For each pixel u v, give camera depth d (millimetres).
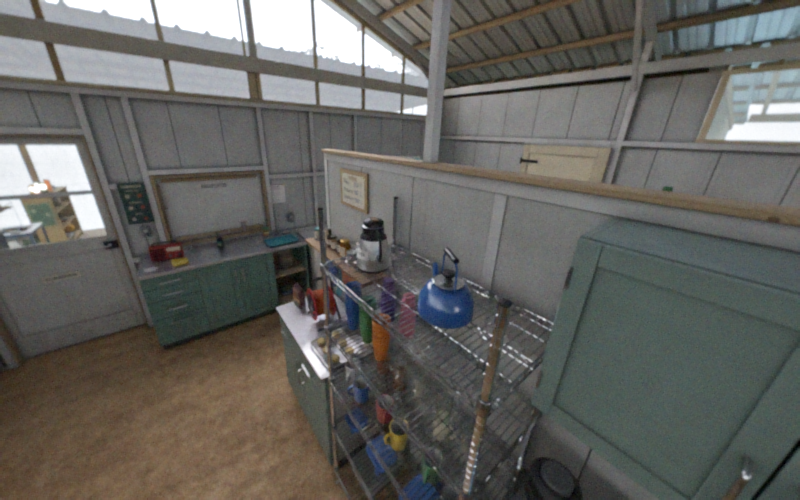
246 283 3122
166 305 2702
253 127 3271
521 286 996
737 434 443
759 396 420
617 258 522
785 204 2309
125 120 2606
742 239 575
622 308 536
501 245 1028
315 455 1975
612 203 736
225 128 3105
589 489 942
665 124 2768
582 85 3285
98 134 2526
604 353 577
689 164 2693
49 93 2291
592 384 607
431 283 904
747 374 425
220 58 2859
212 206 3286
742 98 3479
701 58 2476
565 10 2840
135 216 2800
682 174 2743
